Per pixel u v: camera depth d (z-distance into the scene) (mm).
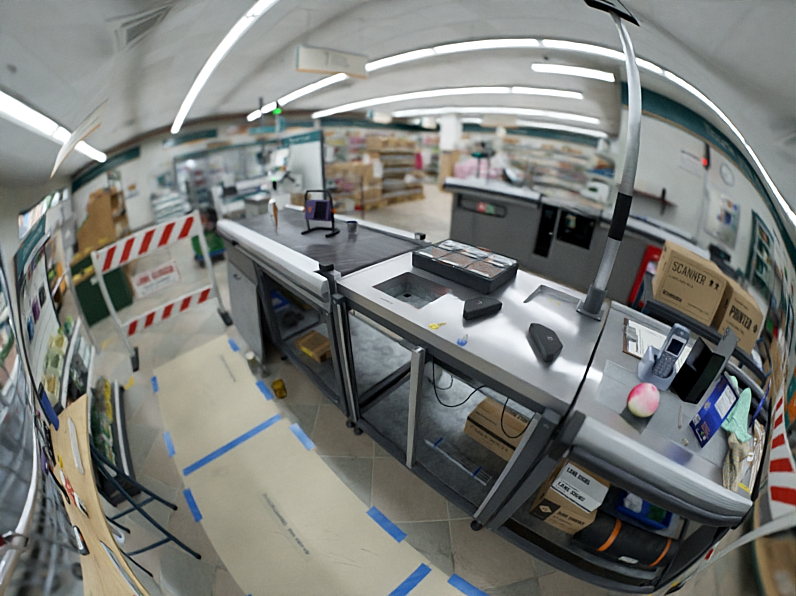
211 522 876
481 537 941
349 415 1370
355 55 2460
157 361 1729
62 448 263
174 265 1776
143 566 449
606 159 3619
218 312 2334
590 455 434
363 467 1234
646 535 575
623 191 604
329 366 1617
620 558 585
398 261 1124
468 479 1047
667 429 421
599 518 709
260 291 1575
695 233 2425
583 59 2408
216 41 1760
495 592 722
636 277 2476
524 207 3029
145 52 706
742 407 334
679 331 451
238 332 2106
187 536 773
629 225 2238
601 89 3428
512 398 625
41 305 483
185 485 996
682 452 361
